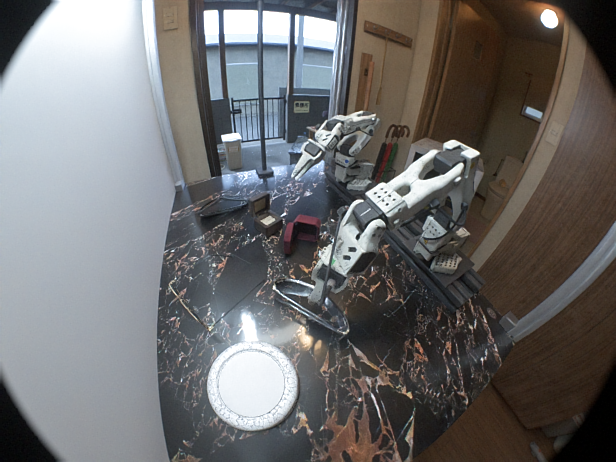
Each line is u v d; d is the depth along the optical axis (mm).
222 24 2005
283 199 615
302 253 447
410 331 307
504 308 662
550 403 346
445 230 295
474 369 238
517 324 262
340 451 171
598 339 225
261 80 539
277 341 294
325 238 488
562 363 355
